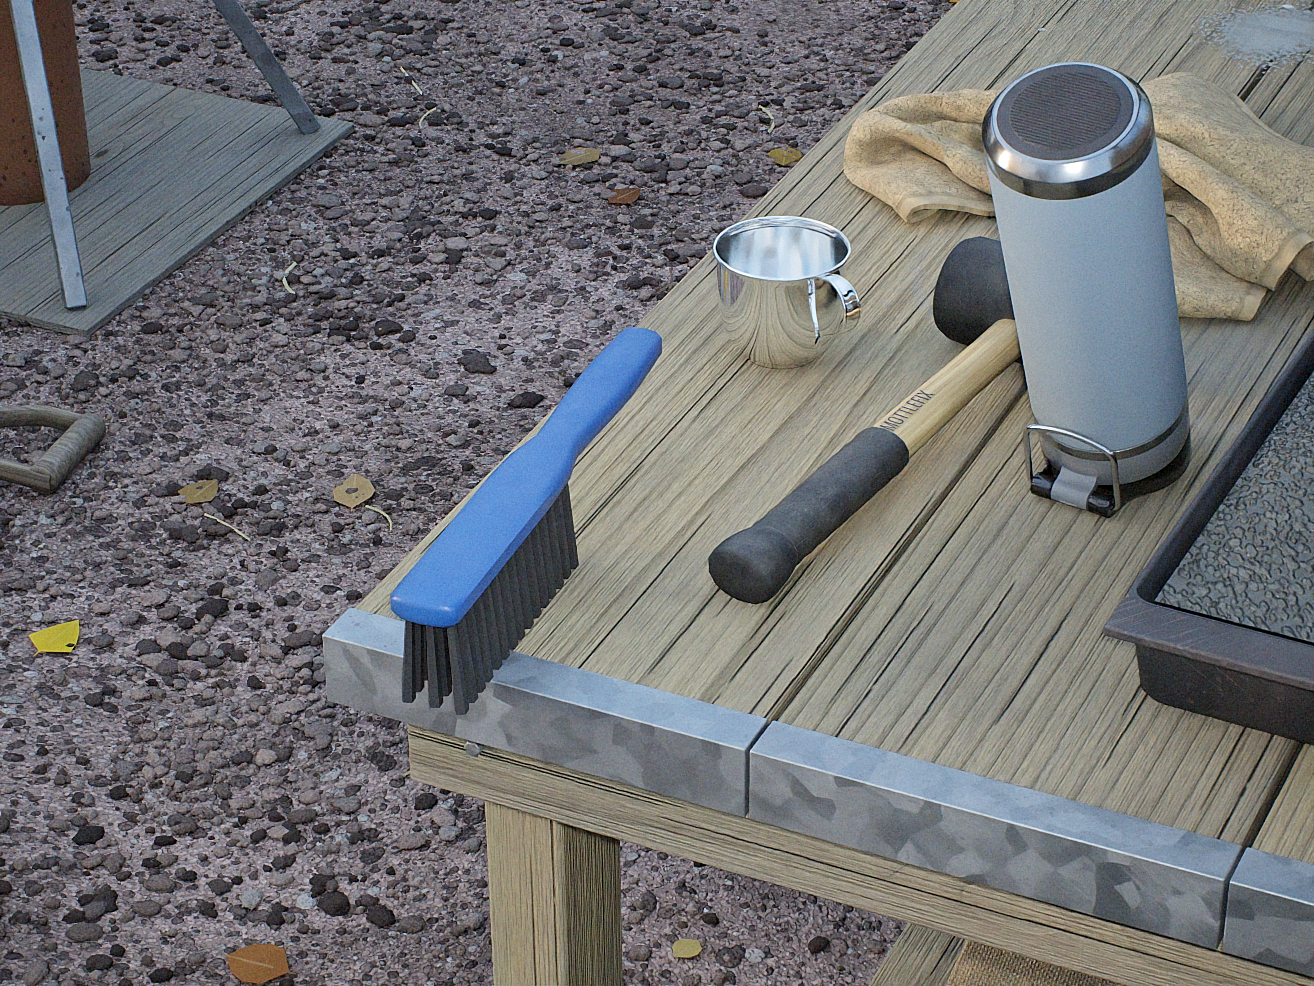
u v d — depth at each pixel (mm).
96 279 3674
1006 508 1633
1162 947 1459
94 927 2691
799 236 1775
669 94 4124
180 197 3853
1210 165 1834
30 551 3203
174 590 3141
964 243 1756
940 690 1496
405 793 2854
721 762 1466
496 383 3484
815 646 1528
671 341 1786
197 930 2693
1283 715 1448
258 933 2689
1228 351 1771
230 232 3801
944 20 2167
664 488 1652
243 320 3607
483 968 2648
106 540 3219
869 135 1936
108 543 3214
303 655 3033
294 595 3132
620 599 1564
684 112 4073
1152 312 1543
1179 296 1789
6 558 3193
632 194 3866
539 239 3774
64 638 3063
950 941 2251
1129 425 1590
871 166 1942
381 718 2952
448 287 3677
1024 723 1473
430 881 2746
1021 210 1488
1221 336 1786
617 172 3925
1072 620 1545
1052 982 2074
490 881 1697
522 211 3841
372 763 2893
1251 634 1427
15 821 2826
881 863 1509
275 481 3314
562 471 1548
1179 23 2159
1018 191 1479
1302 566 1476
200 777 2872
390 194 3885
